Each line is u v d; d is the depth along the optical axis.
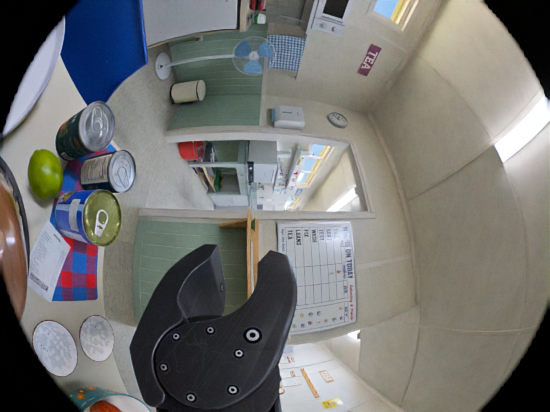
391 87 1.444
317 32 1.001
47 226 0.059
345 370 1.878
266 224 1.232
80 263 0.121
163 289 0.069
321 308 1.043
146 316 0.051
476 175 0.633
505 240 0.341
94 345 0.074
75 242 0.117
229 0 0.430
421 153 1.227
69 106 0.068
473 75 0.360
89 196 0.103
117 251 0.773
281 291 0.083
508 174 0.319
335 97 1.801
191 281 0.087
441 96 0.804
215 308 0.119
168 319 0.054
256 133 1.540
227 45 1.100
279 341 0.055
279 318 0.066
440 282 0.914
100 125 0.108
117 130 0.704
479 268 0.542
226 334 0.055
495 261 0.402
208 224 1.163
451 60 0.499
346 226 1.302
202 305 0.099
